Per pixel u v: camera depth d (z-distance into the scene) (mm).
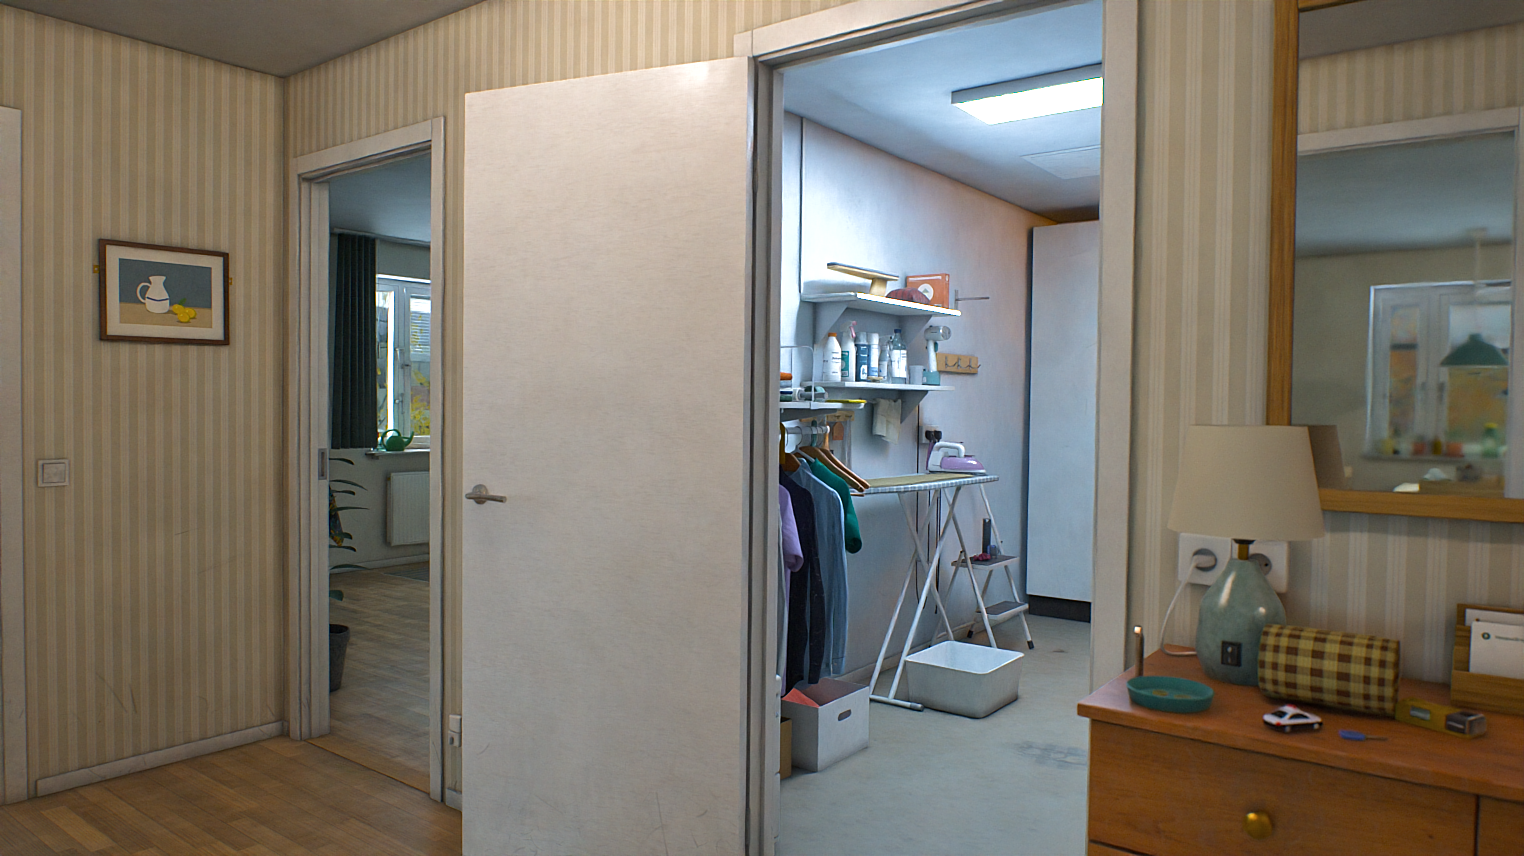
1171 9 1722
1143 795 1334
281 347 3602
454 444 2986
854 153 4333
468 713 2552
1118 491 1780
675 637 2319
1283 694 1368
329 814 2937
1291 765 1224
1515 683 1323
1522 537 1434
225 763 3331
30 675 3001
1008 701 4127
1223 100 1674
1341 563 1577
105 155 3128
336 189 5486
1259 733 1248
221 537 3449
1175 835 1309
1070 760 3473
